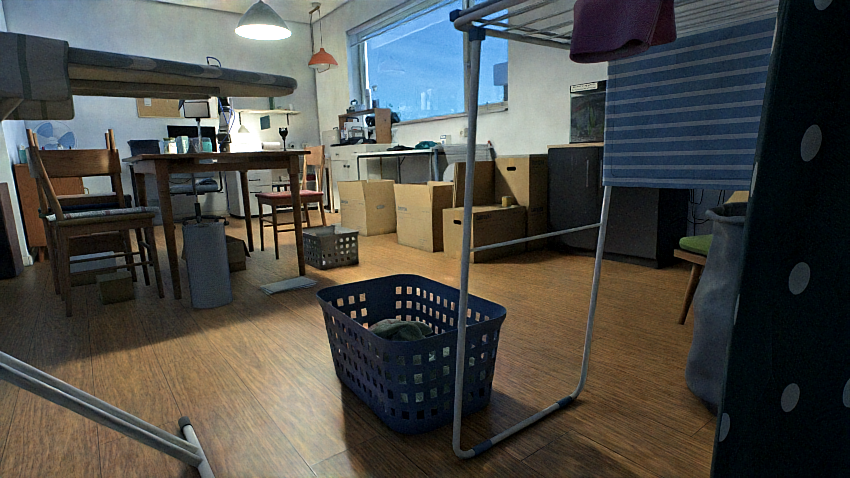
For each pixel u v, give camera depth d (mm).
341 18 5912
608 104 1100
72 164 2538
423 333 1448
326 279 2712
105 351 1767
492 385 1402
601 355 1580
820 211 101
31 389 849
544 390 1362
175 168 2332
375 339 1124
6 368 827
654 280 2452
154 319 2114
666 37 659
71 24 5030
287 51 6461
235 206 5841
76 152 2542
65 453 1142
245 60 6144
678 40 959
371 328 1487
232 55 6040
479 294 2317
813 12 92
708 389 1177
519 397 1328
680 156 984
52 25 4937
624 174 1091
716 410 1177
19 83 655
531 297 2239
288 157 2684
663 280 2446
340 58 6075
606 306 2072
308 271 2923
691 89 950
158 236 4591
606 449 1084
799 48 93
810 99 96
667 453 1062
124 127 5430
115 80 846
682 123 972
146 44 5461
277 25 2911
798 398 111
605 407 1260
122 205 2750
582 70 3293
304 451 1116
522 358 1579
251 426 1230
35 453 1146
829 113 96
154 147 2762
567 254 3143
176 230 4967
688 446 1084
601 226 1192
